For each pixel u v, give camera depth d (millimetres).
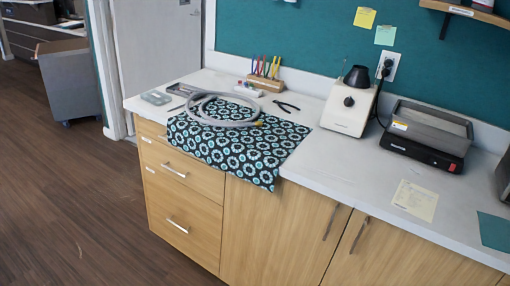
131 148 2525
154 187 1404
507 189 673
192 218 1310
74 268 1520
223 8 1392
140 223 1813
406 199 723
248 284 1262
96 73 2352
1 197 1952
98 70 2318
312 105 1202
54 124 2860
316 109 1170
